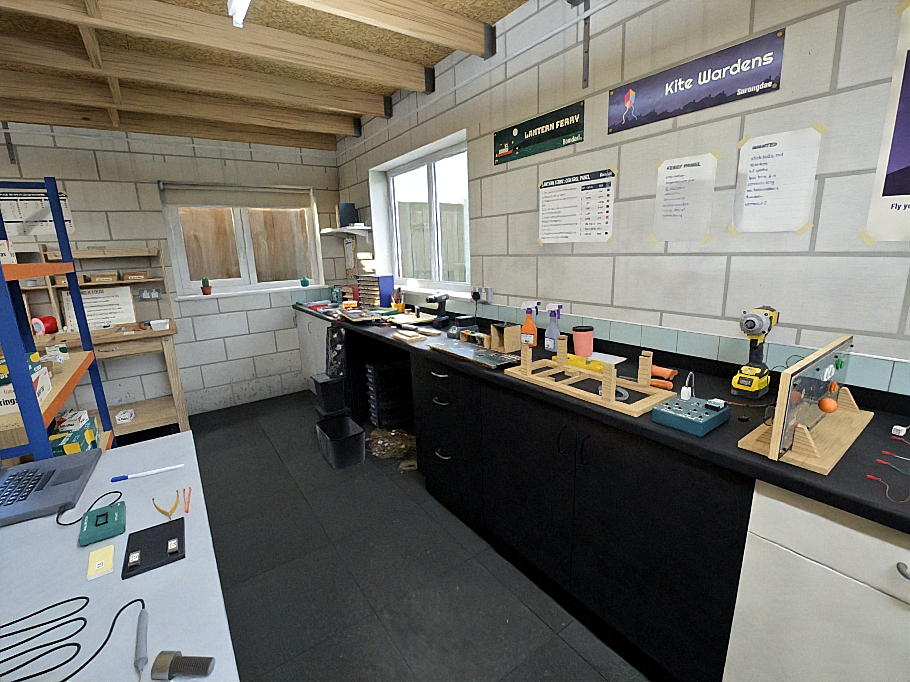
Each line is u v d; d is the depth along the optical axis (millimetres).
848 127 1101
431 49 2345
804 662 888
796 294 1260
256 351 3938
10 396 1168
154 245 3341
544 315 2131
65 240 1873
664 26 1442
